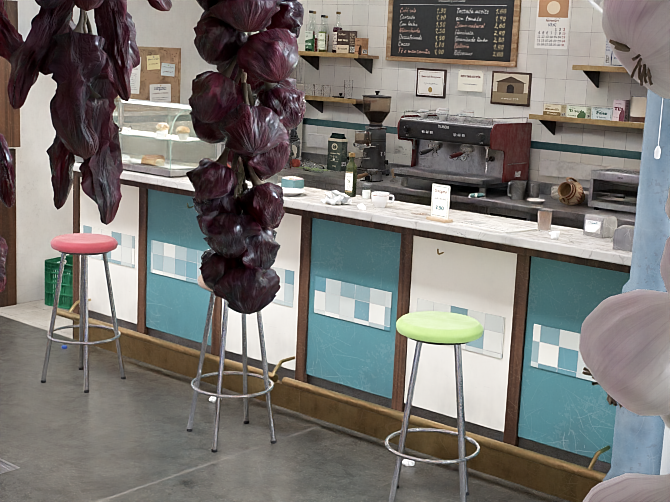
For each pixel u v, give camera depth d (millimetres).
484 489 4678
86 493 4451
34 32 999
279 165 895
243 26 850
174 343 5881
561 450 4635
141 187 6147
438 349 4968
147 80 8065
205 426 5288
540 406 4657
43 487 4490
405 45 7933
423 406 5056
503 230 4544
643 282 4002
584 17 7042
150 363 6253
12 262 7407
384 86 8120
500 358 4761
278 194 888
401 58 7956
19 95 1006
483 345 4805
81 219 6549
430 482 4728
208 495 4486
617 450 4146
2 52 1160
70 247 5616
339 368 5362
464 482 4316
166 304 6135
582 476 4358
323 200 5142
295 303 5504
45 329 6892
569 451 4591
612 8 373
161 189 6040
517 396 4711
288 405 5587
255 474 4727
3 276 1179
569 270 4502
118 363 6244
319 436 5223
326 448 5071
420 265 4983
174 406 5556
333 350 5374
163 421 5330
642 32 361
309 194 5427
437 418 5035
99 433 5130
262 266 903
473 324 4310
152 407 5526
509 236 4468
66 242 5639
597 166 7033
